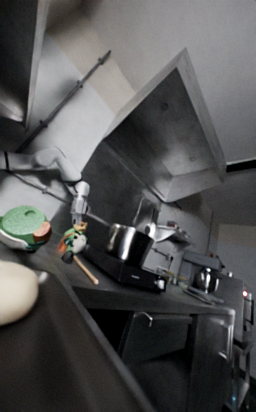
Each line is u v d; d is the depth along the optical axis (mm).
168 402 758
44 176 779
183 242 1669
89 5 948
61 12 840
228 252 2810
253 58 889
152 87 755
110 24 991
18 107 584
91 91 1007
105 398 94
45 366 107
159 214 1543
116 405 88
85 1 938
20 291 133
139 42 1019
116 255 643
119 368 137
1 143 660
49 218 788
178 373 789
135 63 1138
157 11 865
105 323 484
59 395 93
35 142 756
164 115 1068
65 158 670
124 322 439
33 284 149
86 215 899
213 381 865
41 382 96
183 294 936
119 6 903
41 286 228
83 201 744
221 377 979
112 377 100
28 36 335
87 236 939
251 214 2420
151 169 1406
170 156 1424
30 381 94
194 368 759
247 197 2071
